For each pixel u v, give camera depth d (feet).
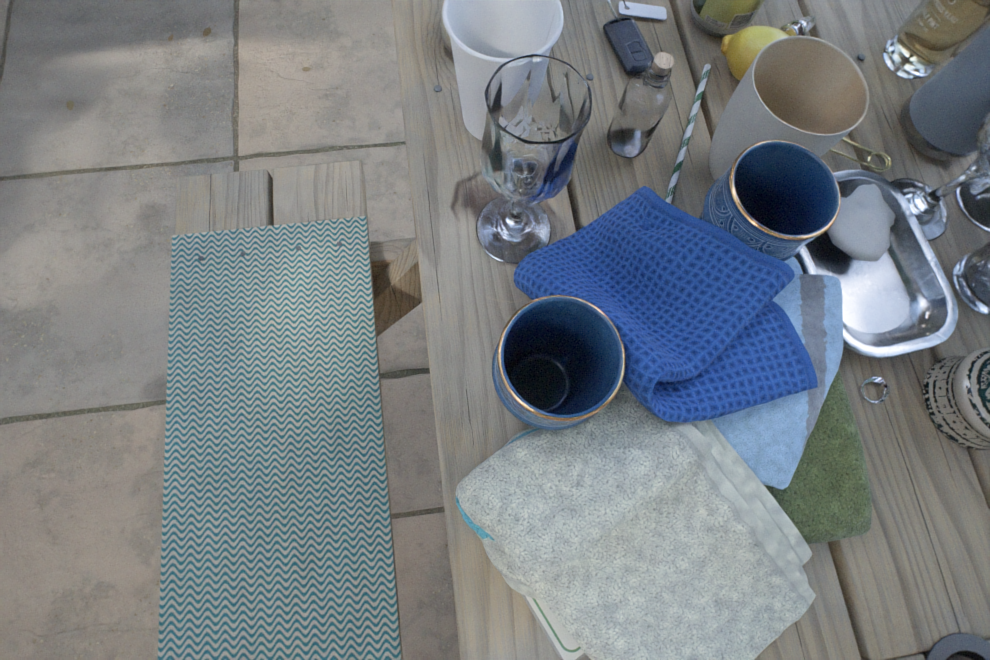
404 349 3.908
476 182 1.560
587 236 1.495
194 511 2.182
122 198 4.161
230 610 2.083
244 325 2.416
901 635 1.258
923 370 1.453
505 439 1.351
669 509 1.194
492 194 1.547
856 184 1.559
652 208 1.374
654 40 1.744
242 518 2.182
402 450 3.702
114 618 3.331
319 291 2.478
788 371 1.202
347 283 2.495
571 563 1.200
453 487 1.312
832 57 1.324
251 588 2.109
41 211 4.104
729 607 1.215
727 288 1.230
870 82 1.736
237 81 4.534
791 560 1.206
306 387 2.348
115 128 4.336
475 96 1.402
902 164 1.648
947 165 1.655
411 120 1.612
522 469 1.163
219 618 2.074
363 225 2.584
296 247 2.530
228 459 2.246
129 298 3.931
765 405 1.219
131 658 3.273
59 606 3.335
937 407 1.389
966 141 1.539
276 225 2.565
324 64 4.609
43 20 4.612
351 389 2.354
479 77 1.316
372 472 2.257
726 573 1.205
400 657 2.062
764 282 1.200
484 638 1.219
